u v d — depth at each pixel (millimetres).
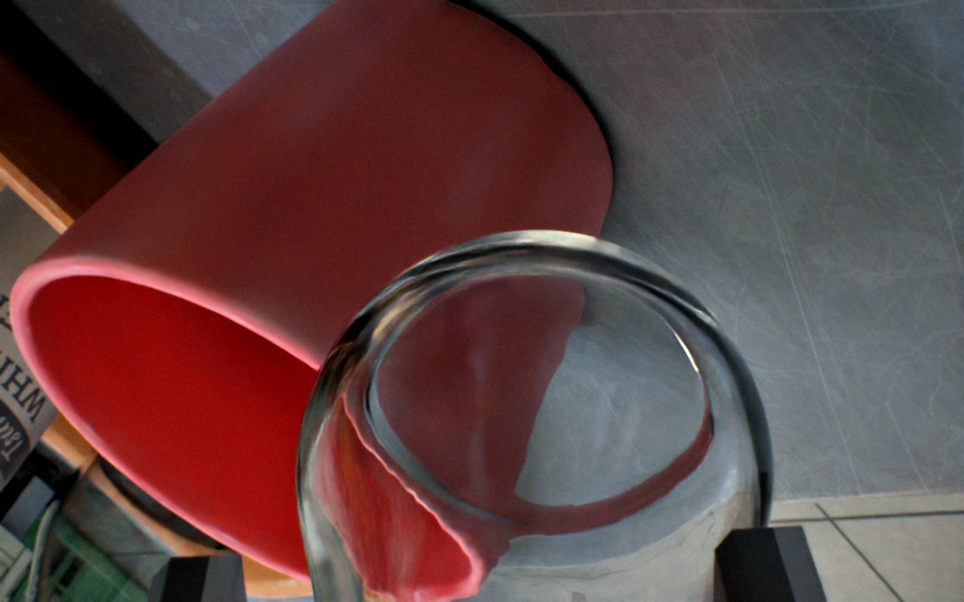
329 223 390
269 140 404
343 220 391
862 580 2032
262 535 462
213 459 466
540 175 422
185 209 391
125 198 403
